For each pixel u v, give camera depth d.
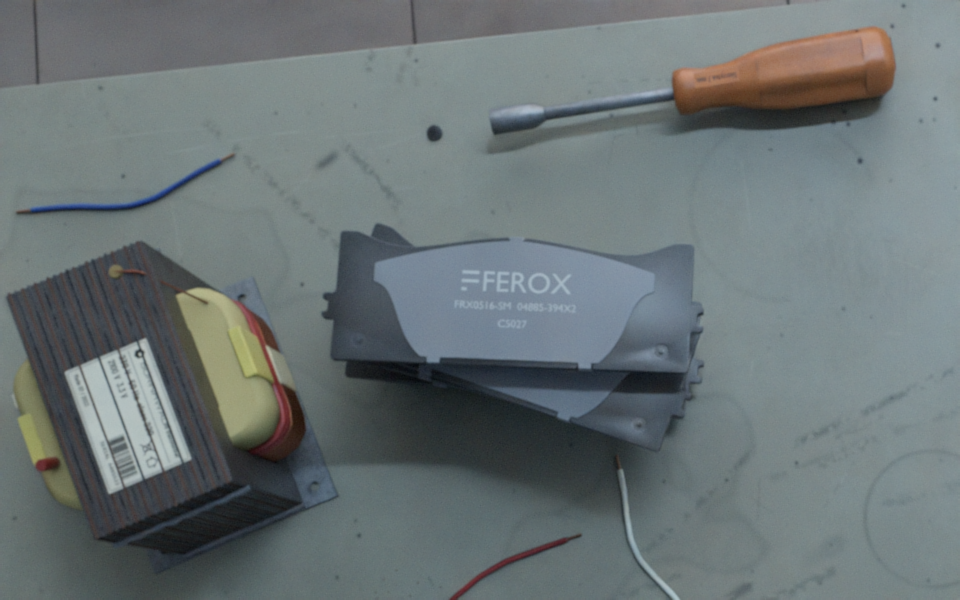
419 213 0.661
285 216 0.661
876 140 0.667
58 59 1.511
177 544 0.612
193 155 0.665
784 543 0.640
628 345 0.571
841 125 0.668
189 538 0.611
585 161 0.665
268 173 0.664
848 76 0.643
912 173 0.665
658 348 0.571
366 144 0.666
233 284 0.654
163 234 0.659
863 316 0.655
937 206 0.662
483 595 0.636
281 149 0.665
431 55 0.672
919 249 0.659
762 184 0.664
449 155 0.665
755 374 0.651
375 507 0.642
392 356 0.570
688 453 0.646
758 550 0.639
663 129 0.667
